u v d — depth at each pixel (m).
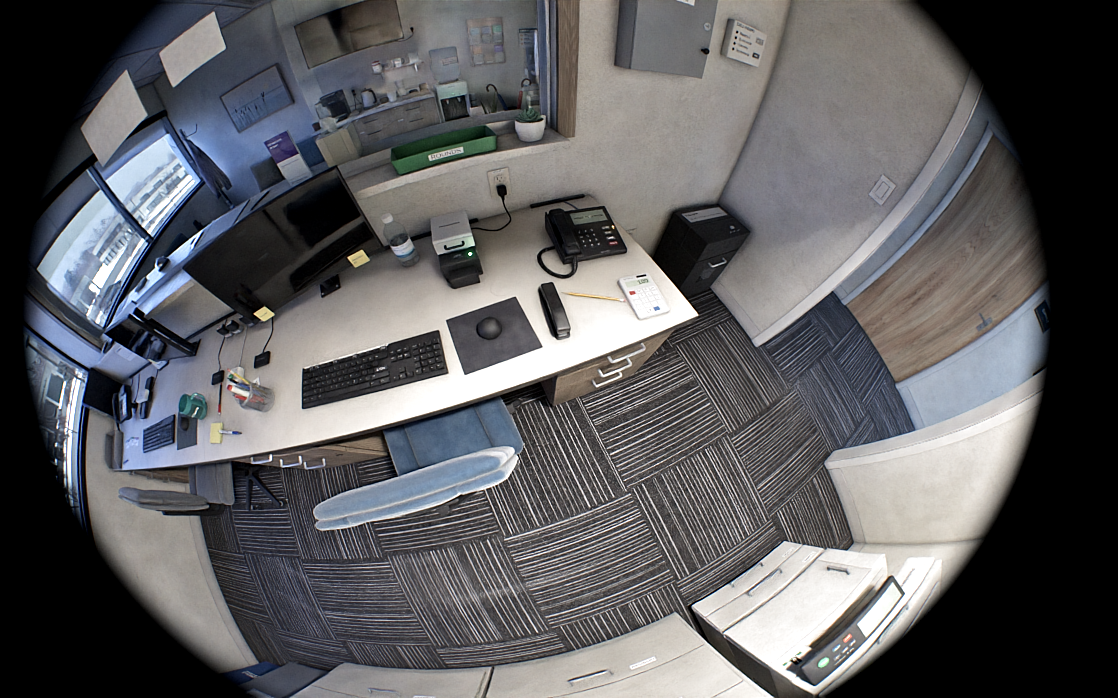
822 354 1.358
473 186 0.842
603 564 0.864
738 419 1.205
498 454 0.432
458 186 0.822
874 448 0.673
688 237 1.233
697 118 0.827
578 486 1.093
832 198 0.715
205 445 0.469
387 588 0.752
